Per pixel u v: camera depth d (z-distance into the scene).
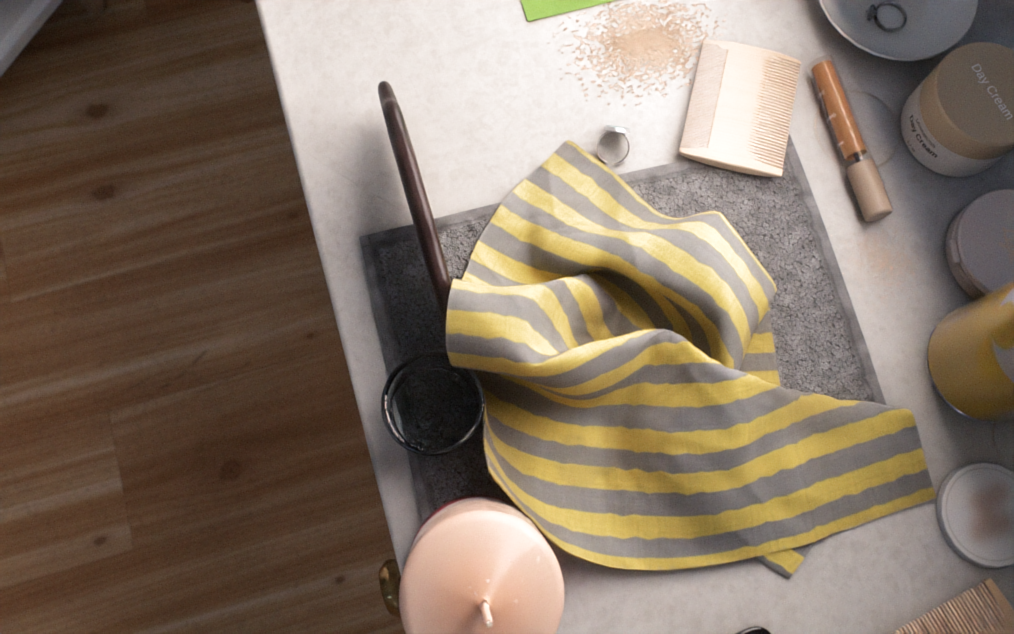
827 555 0.461
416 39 0.528
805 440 0.465
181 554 1.177
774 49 0.535
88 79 1.345
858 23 0.535
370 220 0.499
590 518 0.455
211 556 1.177
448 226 0.494
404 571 0.365
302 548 1.184
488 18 0.533
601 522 0.456
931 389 0.485
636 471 0.455
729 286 0.449
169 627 1.154
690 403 0.433
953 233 0.499
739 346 0.450
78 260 1.273
